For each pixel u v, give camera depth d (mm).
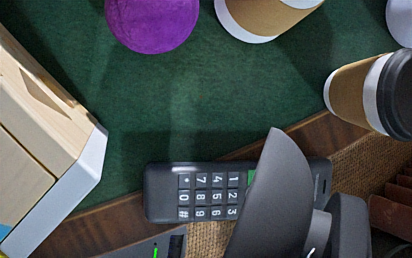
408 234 905
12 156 133
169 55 297
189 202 271
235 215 275
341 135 323
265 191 53
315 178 289
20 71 195
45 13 281
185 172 272
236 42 307
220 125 303
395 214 962
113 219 285
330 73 322
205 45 303
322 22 323
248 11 248
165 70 297
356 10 330
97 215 283
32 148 135
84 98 285
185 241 904
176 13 241
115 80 289
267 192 53
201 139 300
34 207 134
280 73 313
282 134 66
